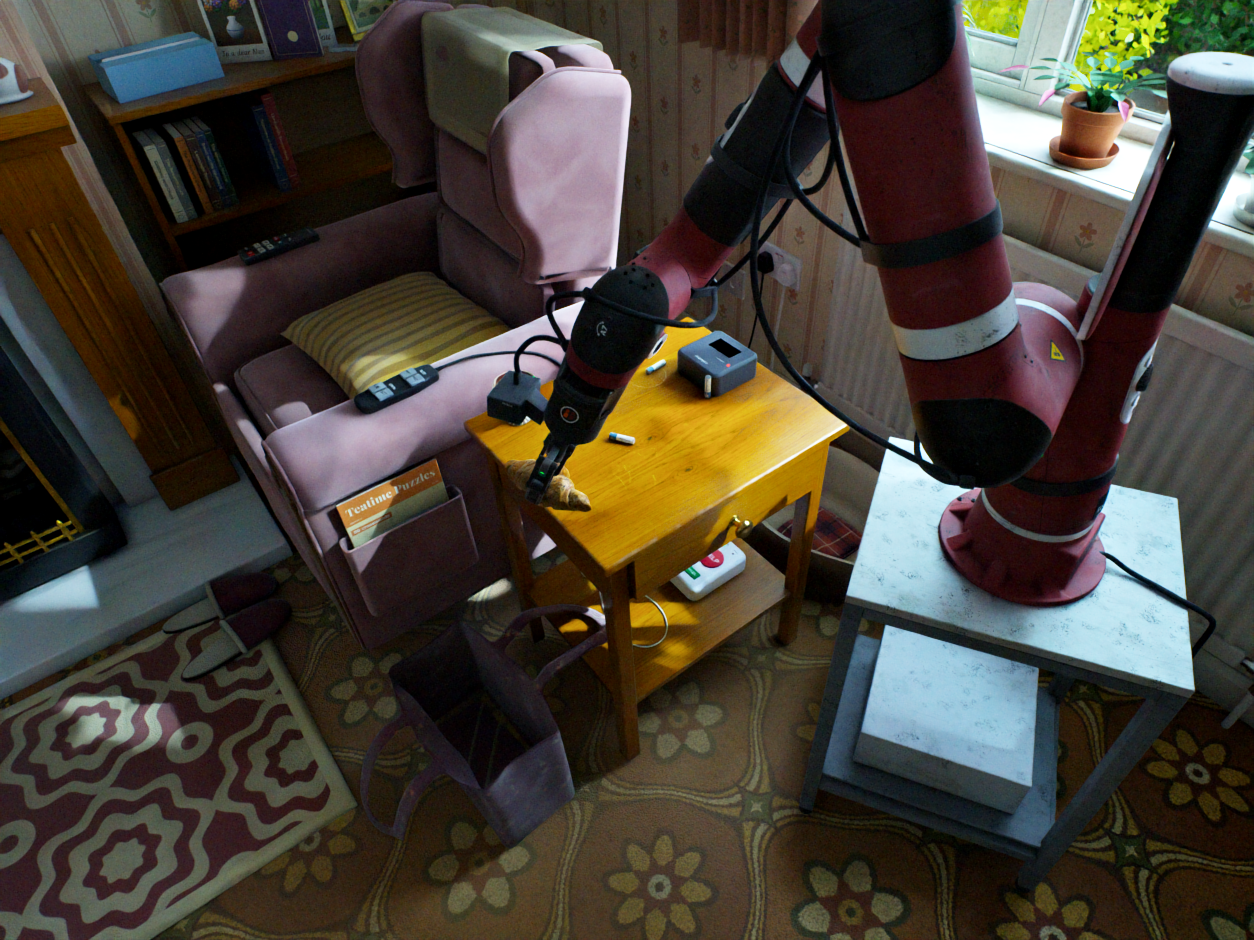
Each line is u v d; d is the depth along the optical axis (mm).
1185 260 772
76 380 1846
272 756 1620
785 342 2235
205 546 1981
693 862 1448
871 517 1154
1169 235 752
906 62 607
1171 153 715
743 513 1302
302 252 1817
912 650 1454
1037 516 984
